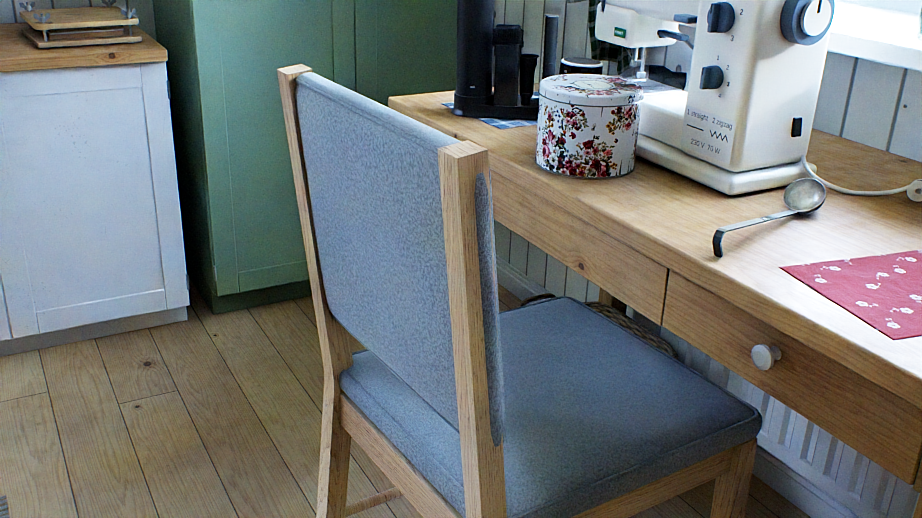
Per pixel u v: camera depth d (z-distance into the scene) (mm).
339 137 1029
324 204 1148
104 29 2127
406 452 1172
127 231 2232
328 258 1191
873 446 925
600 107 1259
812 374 980
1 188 2051
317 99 1071
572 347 1387
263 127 2303
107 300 2267
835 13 1521
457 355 937
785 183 1275
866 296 961
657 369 1327
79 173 2126
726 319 1084
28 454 1887
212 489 1800
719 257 1048
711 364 1867
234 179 2317
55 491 1780
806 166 1275
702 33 1238
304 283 2590
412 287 982
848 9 1572
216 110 2224
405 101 1693
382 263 1045
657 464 1142
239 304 2515
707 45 1233
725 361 1097
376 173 969
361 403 1269
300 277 2509
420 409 1211
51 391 2110
